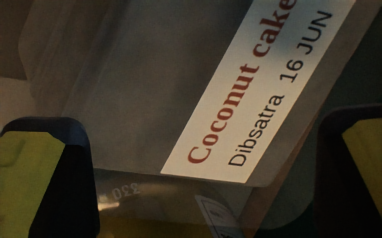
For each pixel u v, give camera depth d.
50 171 0.116
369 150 0.112
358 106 0.121
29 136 0.122
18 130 0.124
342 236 0.111
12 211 0.106
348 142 0.116
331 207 0.117
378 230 0.099
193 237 0.227
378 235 0.098
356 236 0.104
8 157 0.116
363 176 0.109
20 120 0.125
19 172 0.114
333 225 0.116
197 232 0.229
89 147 0.125
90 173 0.127
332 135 0.118
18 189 0.110
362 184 0.107
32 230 0.105
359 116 0.119
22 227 0.104
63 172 0.116
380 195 0.104
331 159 0.114
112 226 0.231
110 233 0.230
